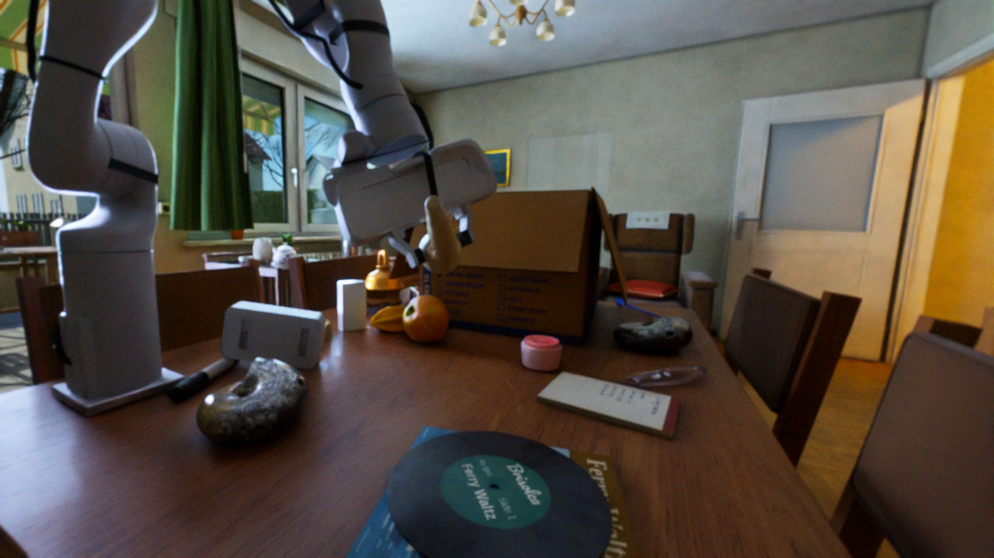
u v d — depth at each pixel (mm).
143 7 428
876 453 398
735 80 3269
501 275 778
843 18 2910
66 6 392
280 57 2974
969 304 2780
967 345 378
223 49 2363
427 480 325
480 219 755
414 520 281
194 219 2350
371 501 314
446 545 259
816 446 1753
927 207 2696
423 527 275
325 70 3392
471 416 455
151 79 2226
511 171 4255
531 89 4064
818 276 2995
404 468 341
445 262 429
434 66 3886
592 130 3829
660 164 3587
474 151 473
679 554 266
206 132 2272
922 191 2692
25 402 476
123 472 346
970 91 2678
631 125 3666
